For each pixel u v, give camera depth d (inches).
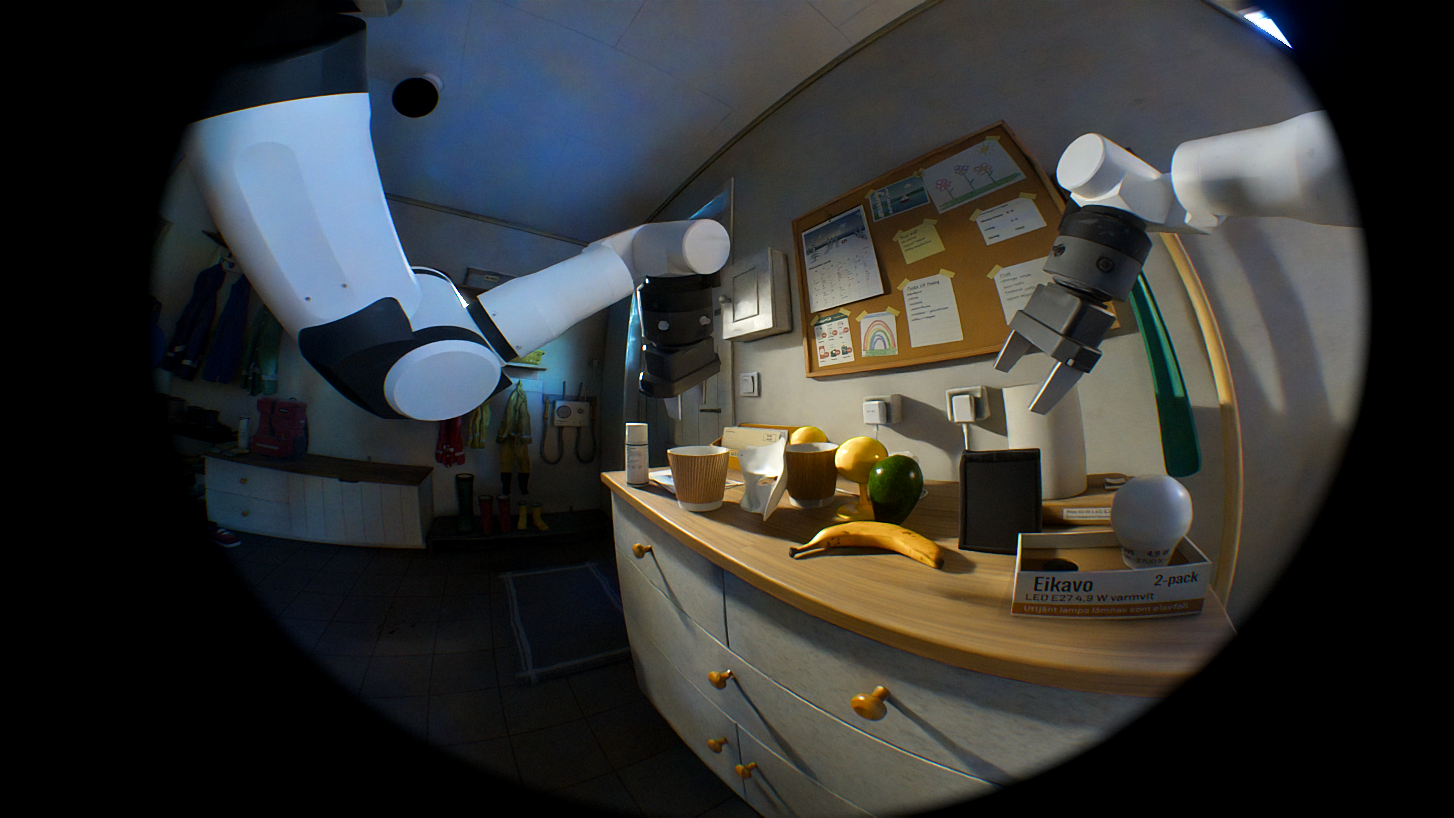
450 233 64.04
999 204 19.43
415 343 4.61
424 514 36.02
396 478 33.93
